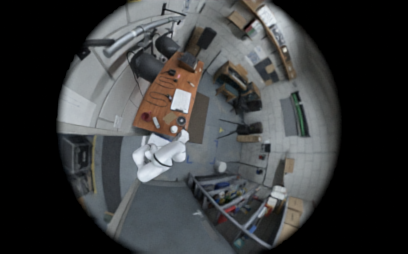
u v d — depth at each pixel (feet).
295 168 2.628
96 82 0.346
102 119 0.659
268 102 6.559
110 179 2.363
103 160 2.409
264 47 2.889
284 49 1.744
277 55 2.833
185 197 3.158
